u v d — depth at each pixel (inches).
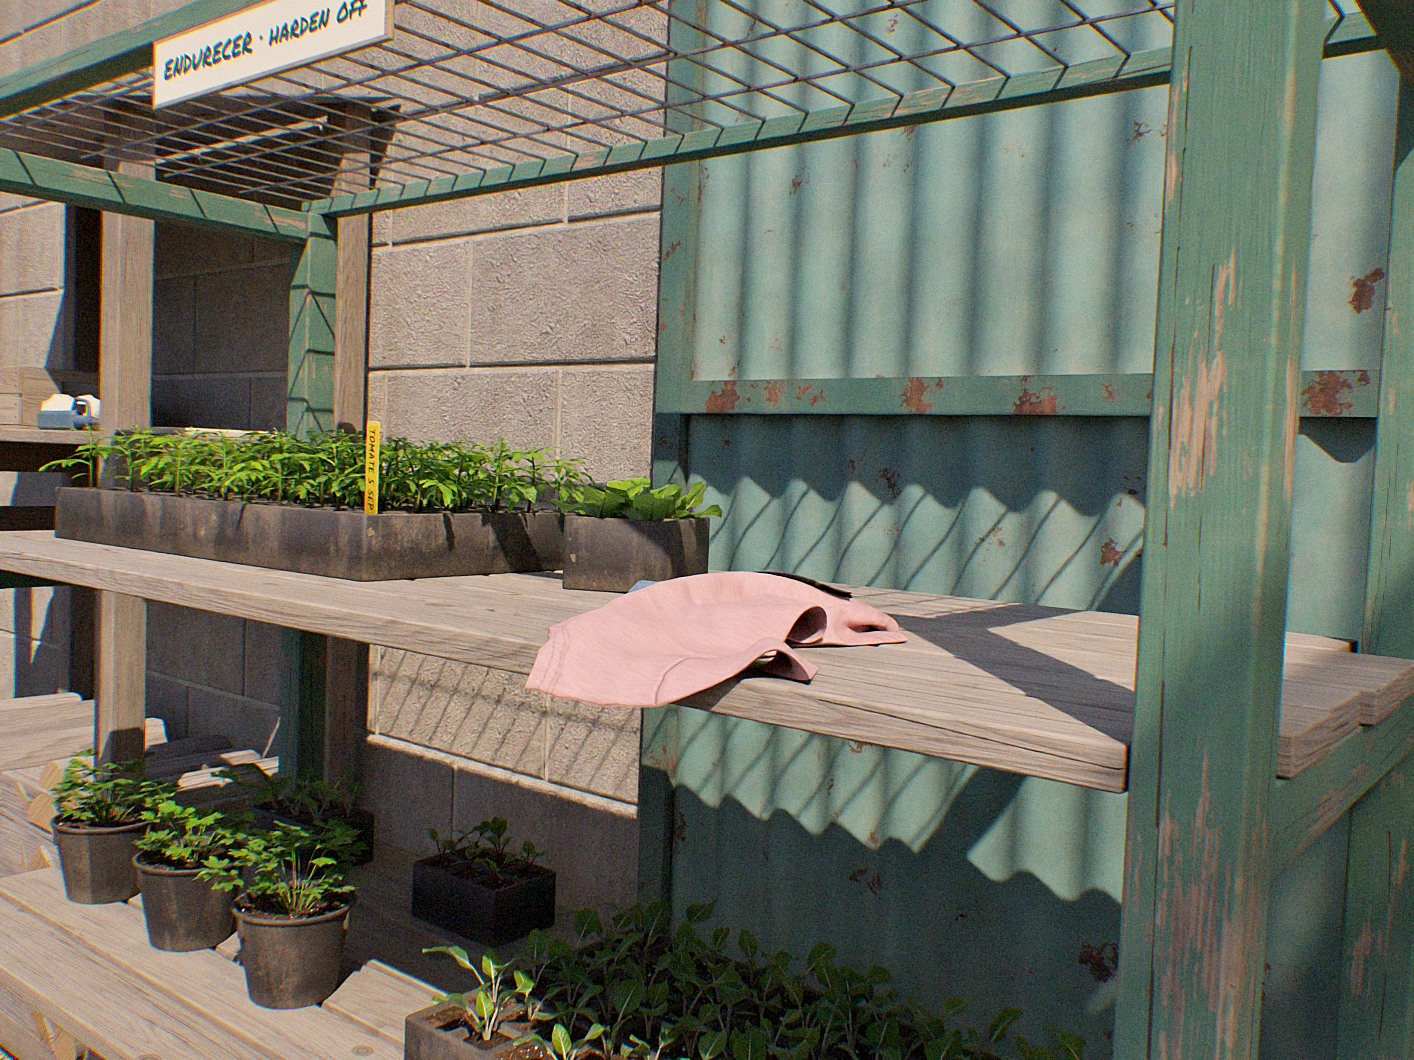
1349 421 41.82
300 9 32.34
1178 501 18.42
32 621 110.66
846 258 54.34
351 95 73.12
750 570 57.36
